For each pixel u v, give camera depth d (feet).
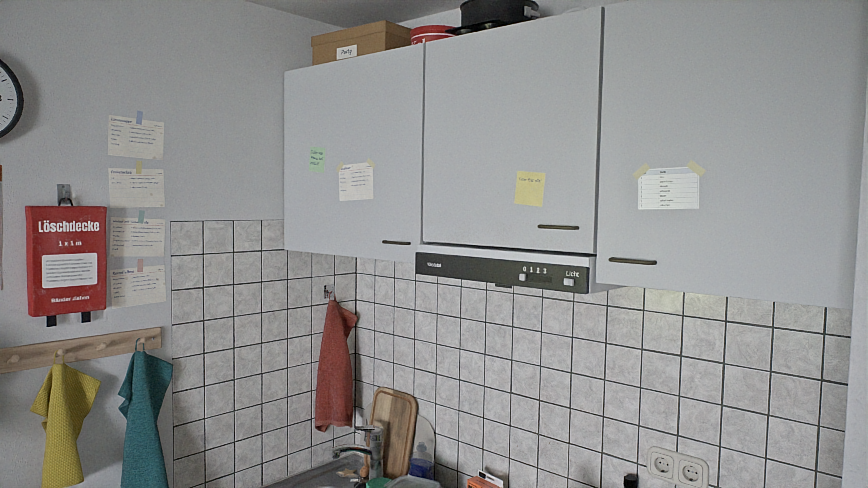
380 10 6.675
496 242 5.023
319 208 6.485
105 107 5.499
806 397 4.556
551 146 4.658
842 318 4.391
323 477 7.231
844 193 3.458
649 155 4.172
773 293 3.712
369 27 6.368
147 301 5.864
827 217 3.516
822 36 3.497
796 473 4.619
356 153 6.077
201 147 6.170
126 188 5.666
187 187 6.089
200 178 6.181
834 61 3.465
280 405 7.032
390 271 7.343
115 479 5.746
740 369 4.847
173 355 6.085
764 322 4.722
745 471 4.852
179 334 6.117
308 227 6.619
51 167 5.216
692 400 5.098
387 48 6.295
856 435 2.971
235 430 6.631
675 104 4.046
